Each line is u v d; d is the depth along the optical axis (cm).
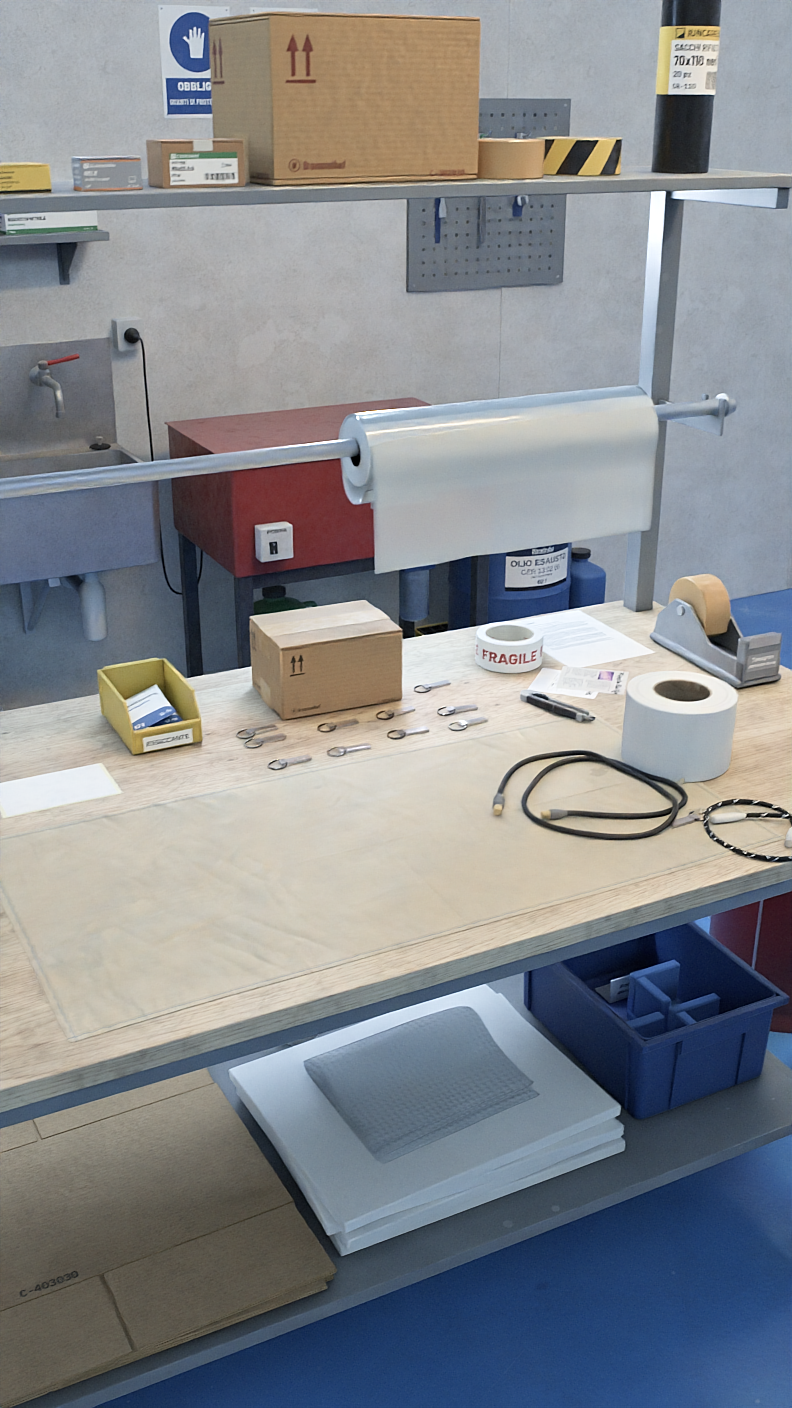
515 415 207.4
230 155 171.3
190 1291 191.3
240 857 172.9
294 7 378.9
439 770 195.2
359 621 216.0
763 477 516.2
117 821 181.4
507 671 227.9
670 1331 216.3
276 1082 224.9
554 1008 245.9
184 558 403.5
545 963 164.8
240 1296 190.5
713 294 476.1
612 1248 232.2
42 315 379.0
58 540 358.2
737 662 221.4
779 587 540.3
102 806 185.4
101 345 388.6
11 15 348.5
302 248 405.0
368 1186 203.3
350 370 426.0
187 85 373.5
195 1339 187.6
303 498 361.5
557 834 178.3
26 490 180.8
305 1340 214.8
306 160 174.4
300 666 208.2
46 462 386.3
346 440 199.9
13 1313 187.6
